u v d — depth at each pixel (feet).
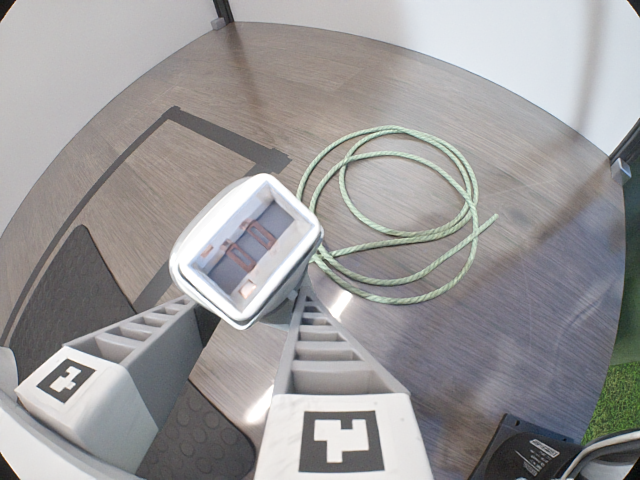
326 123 1.034
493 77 1.114
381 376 0.172
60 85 1.070
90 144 1.259
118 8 1.073
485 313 0.656
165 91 1.367
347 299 0.719
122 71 1.438
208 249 0.174
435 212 0.812
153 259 0.830
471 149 0.920
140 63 1.523
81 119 1.363
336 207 0.851
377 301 0.701
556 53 0.750
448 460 0.490
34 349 0.673
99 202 0.999
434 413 0.557
